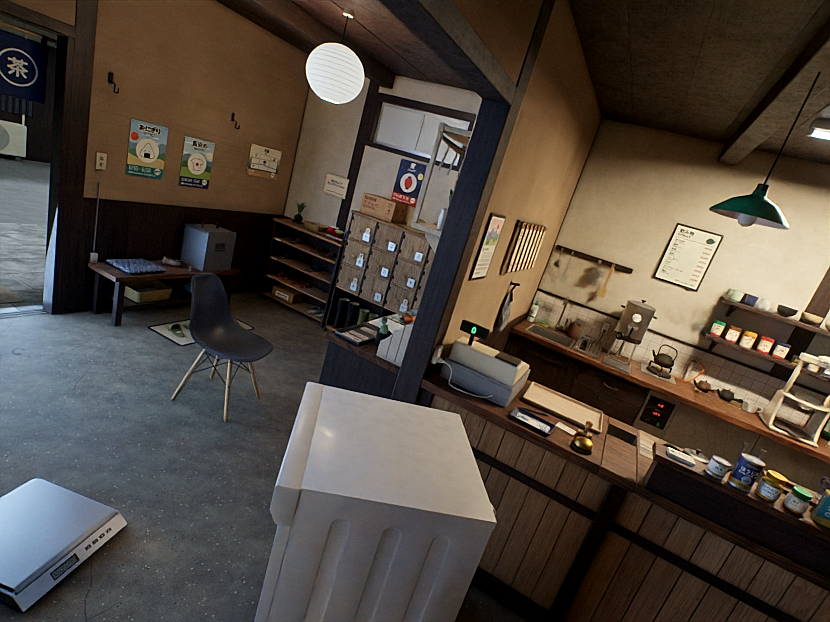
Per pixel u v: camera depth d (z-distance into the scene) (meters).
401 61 3.758
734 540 1.625
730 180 3.309
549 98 2.186
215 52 3.777
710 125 2.975
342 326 4.759
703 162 3.366
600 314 3.817
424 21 1.132
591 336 3.873
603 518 1.853
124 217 3.636
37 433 2.291
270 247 4.938
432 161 2.247
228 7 3.710
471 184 1.872
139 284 3.887
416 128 4.412
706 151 3.349
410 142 4.460
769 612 1.641
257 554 1.998
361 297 4.442
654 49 2.112
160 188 3.808
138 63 3.307
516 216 2.481
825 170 3.070
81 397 2.645
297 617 1.359
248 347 2.946
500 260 2.540
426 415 1.794
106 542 1.850
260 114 4.401
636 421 3.320
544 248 3.591
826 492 1.550
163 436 2.533
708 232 3.401
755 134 2.451
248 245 4.902
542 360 3.574
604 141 3.638
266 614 1.344
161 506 2.091
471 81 1.584
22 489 1.875
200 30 3.603
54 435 2.311
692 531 1.727
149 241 3.897
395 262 4.220
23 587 1.539
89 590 1.657
